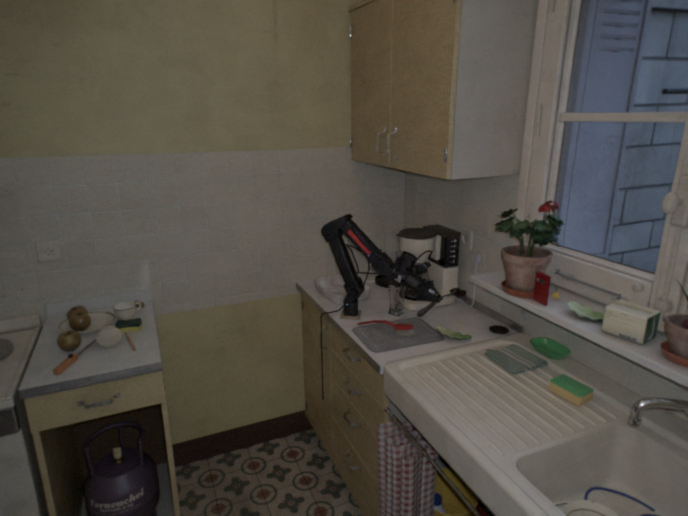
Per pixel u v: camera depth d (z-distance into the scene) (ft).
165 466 7.654
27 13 5.619
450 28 4.939
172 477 5.848
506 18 5.064
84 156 6.198
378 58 6.372
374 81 6.549
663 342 3.927
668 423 4.220
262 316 7.755
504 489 3.528
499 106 5.321
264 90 6.840
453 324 6.240
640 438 4.195
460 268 6.998
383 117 6.440
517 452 3.924
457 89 5.059
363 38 6.691
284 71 6.880
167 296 7.075
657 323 4.098
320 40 6.965
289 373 8.237
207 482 7.529
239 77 6.666
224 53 6.514
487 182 6.241
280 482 7.503
